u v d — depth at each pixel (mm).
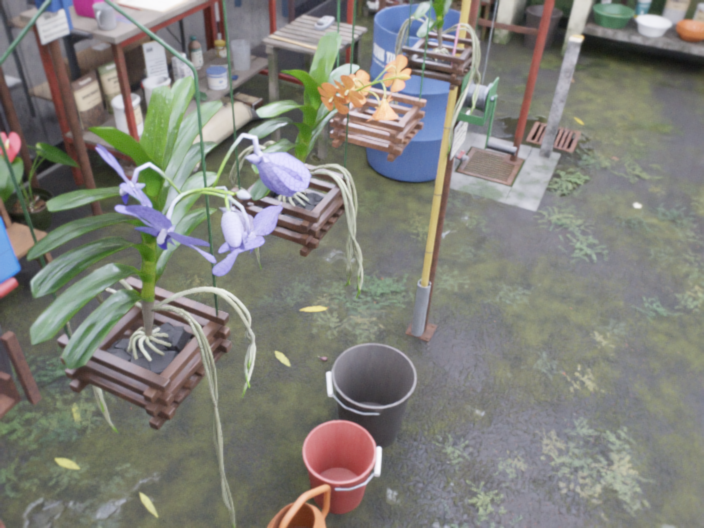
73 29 2451
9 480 2002
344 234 3059
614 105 4286
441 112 3174
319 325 2583
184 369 813
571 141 3874
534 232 3136
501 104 4227
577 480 2088
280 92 4224
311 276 2813
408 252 2973
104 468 2049
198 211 835
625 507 2021
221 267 567
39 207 2921
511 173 3550
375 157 3429
